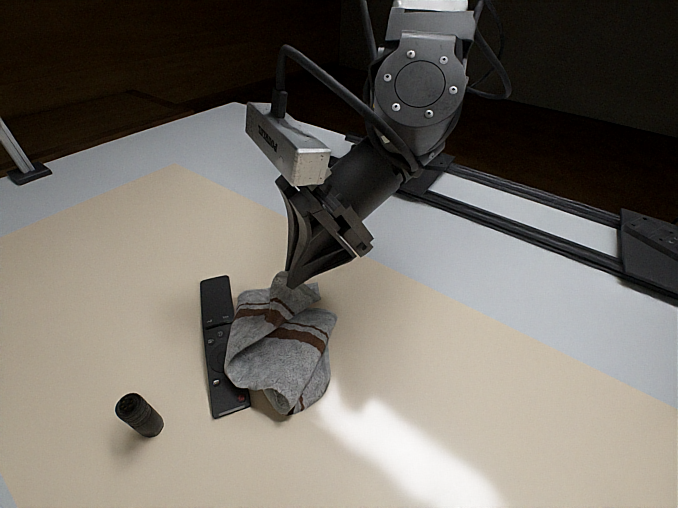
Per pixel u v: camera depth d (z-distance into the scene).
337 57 4.958
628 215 0.516
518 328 0.369
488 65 3.869
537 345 0.352
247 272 0.422
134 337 0.342
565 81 3.510
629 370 0.331
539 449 0.272
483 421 0.289
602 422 0.290
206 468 0.254
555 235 0.476
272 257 0.446
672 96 3.059
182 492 0.241
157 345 0.336
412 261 0.451
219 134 0.773
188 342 0.340
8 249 0.440
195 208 0.530
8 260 0.423
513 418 0.291
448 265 0.447
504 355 0.341
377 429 0.281
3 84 2.059
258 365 0.299
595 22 3.105
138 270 0.418
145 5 2.549
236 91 3.667
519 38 3.543
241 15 3.302
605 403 0.303
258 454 0.263
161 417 0.273
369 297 0.397
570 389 0.314
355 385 0.311
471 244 0.484
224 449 0.265
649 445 0.275
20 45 2.046
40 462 0.250
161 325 0.355
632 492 0.248
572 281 0.431
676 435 0.281
